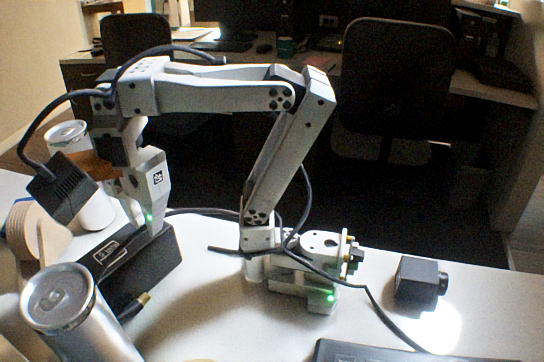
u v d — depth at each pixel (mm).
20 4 2233
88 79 1923
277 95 245
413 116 1324
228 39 1926
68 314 199
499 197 1691
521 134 1499
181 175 2131
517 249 1590
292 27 1682
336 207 1886
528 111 1400
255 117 1783
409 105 1301
